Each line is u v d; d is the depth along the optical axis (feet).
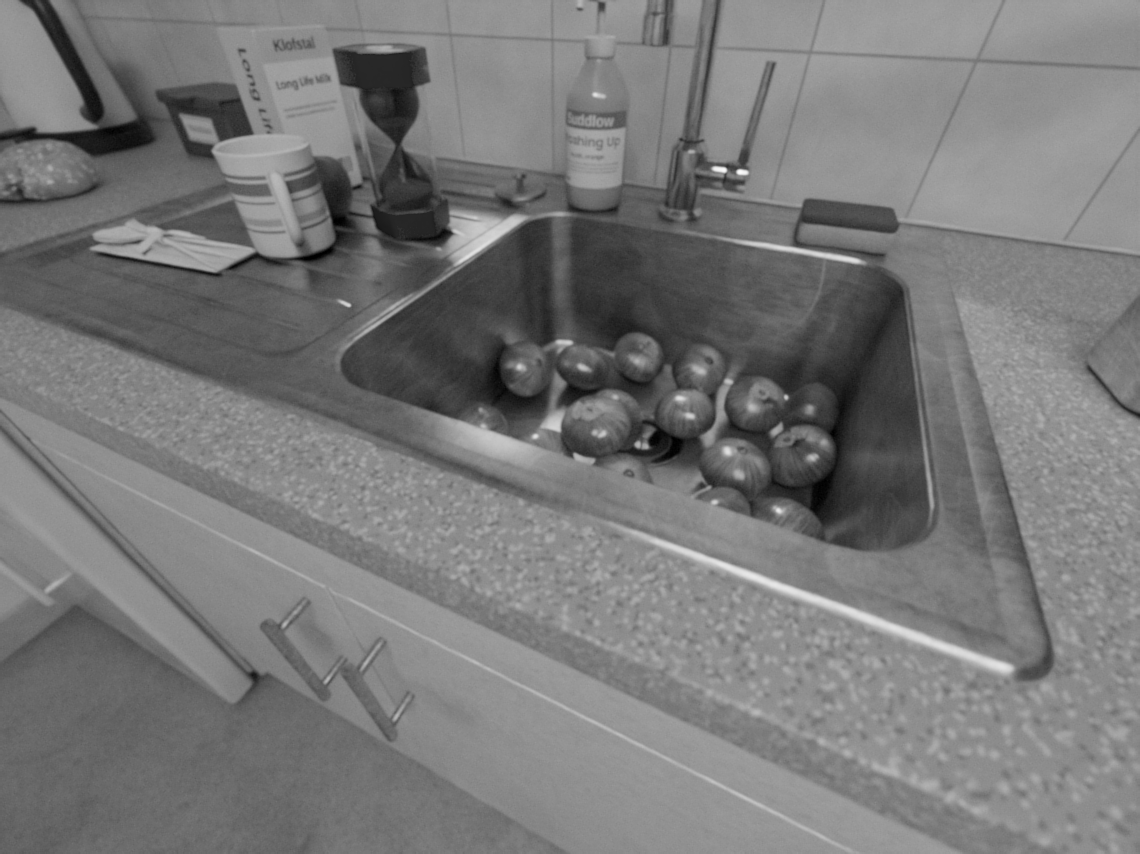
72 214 1.903
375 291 1.477
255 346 1.249
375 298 1.444
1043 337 1.288
